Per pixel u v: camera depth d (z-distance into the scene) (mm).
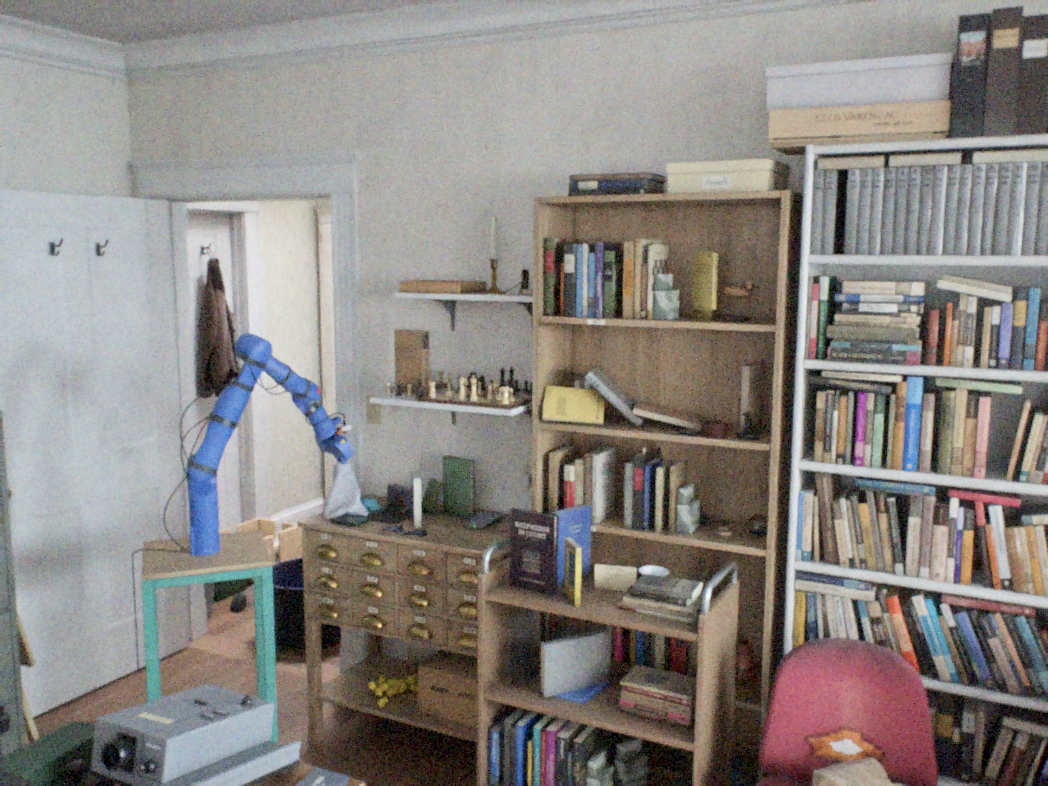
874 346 2598
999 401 2726
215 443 3048
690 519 2965
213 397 5523
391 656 3840
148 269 4047
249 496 5761
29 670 3697
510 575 2888
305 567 3444
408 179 3566
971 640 2593
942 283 2509
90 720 3718
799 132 2611
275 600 4351
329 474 6227
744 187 2729
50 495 3720
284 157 3766
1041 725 2542
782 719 2504
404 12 3355
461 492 3463
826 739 2485
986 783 2630
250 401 5670
